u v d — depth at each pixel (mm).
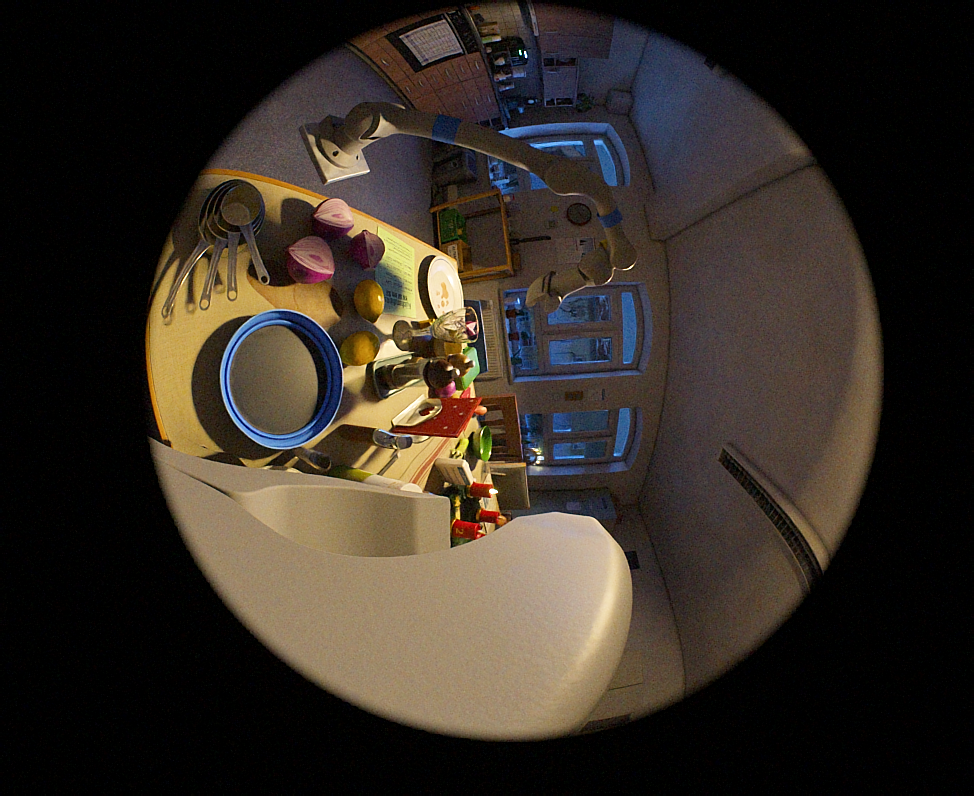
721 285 1054
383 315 382
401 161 1093
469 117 1180
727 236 836
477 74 621
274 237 130
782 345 583
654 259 1776
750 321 831
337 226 194
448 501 78
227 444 83
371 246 283
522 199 1827
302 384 200
